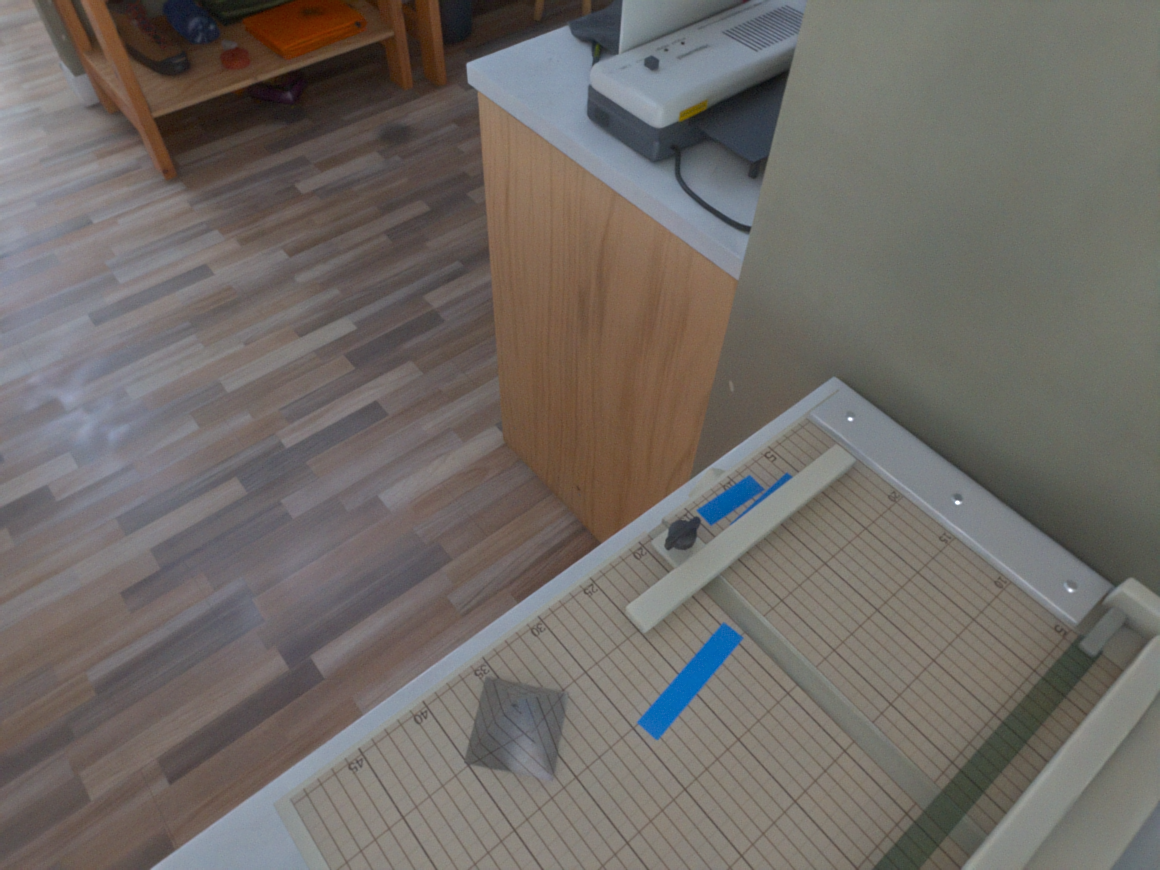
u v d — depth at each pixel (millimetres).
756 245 833
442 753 532
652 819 510
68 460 1835
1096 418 633
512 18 3148
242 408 1938
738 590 609
